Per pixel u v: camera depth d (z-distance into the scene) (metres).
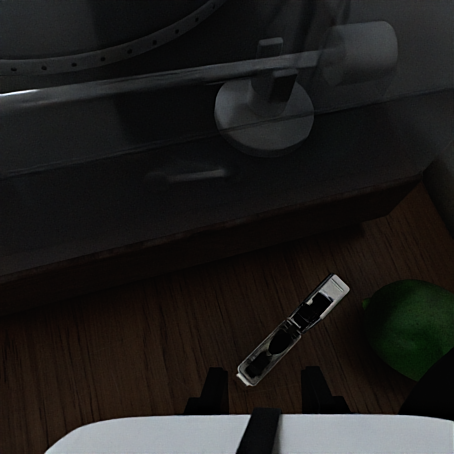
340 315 0.277
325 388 0.148
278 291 0.280
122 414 0.243
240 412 0.248
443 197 0.346
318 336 0.271
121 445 0.090
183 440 0.090
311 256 0.292
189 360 0.258
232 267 0.284
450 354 0.151
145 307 0.268
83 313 0.263
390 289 0.246
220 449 0.086
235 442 0.089
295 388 0.257
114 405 0.244
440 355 0.222
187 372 0.255
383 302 0.241
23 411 0.239
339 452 0.083
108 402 0.244
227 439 0.090
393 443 0.087
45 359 0.251
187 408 0.155
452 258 0.301
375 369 0.265
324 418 0.099
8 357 0.249
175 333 0.263
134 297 0.270
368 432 0.091
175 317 0.267
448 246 0.305
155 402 0.247
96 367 0.251
